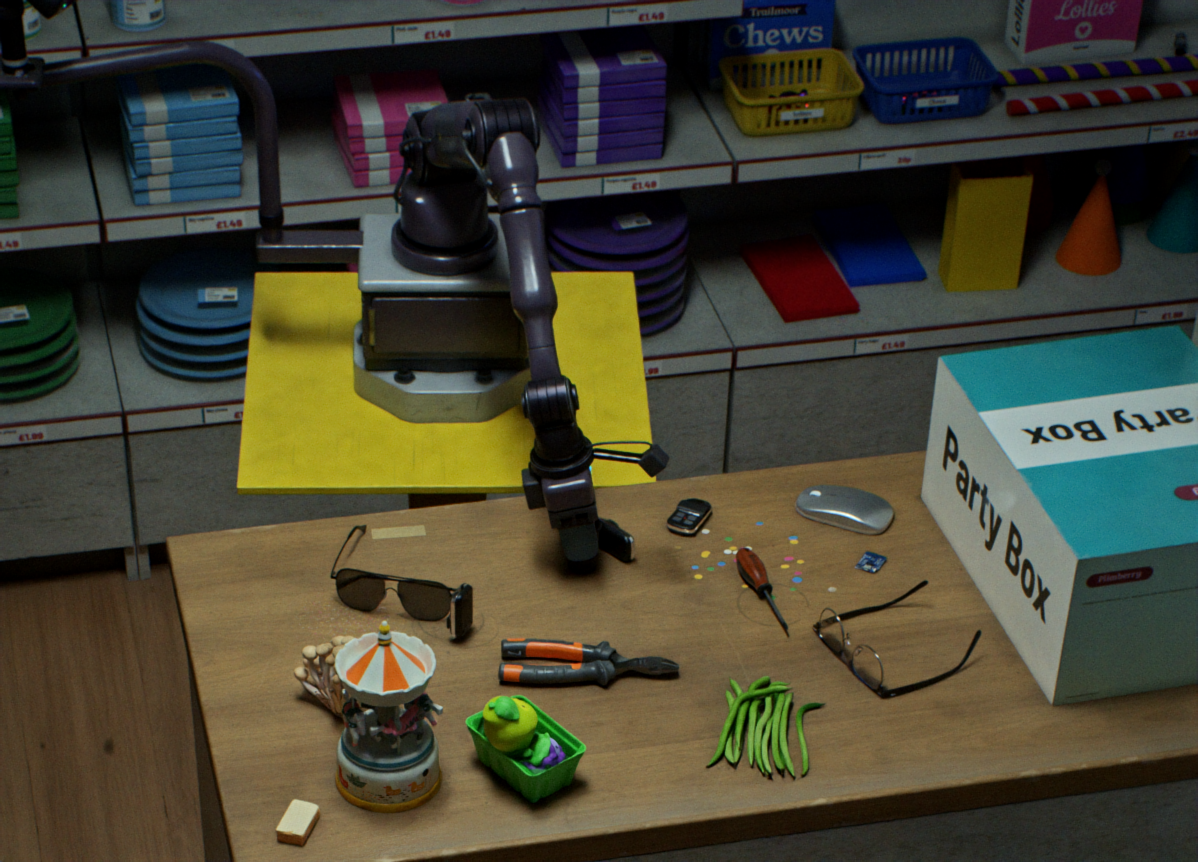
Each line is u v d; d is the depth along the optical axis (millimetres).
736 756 2904
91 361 4507
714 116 4536
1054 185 4993
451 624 3030
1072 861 3002
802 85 4591
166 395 4436
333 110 4414
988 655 3051
